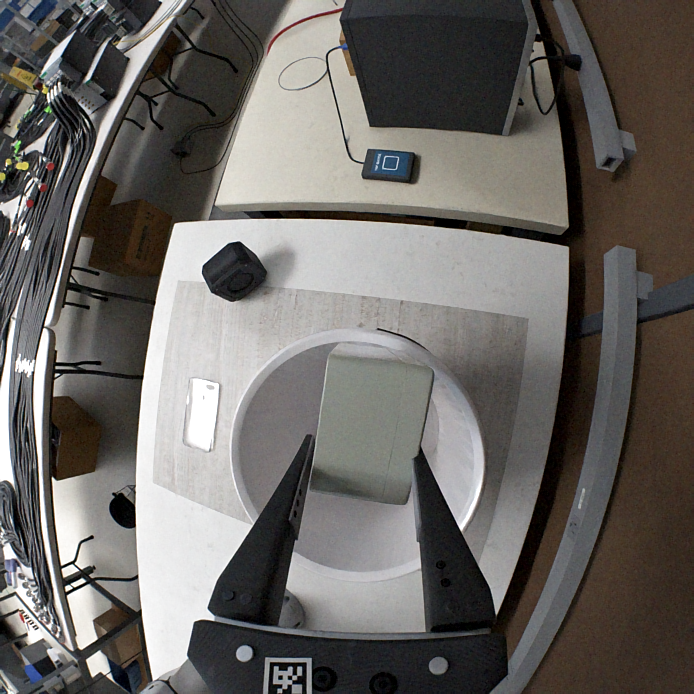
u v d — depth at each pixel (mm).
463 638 72
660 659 141
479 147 560
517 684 322
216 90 1857
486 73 401
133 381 1798
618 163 361
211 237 694
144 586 691
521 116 540
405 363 166
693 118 196
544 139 526
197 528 653
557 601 330
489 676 59
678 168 252
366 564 320
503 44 332
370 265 598
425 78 448
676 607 162
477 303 546
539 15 644
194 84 1933
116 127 1095
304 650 73
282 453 441
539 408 506
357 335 323
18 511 1033
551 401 502
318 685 63
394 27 351
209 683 62
